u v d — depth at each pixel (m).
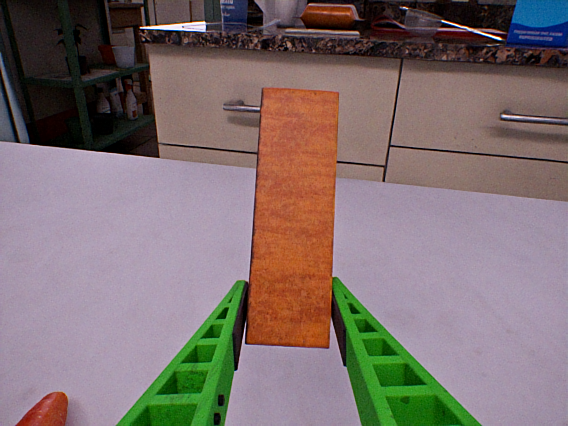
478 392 0.262
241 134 0.779
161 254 0.390
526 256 0.408
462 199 0.525
